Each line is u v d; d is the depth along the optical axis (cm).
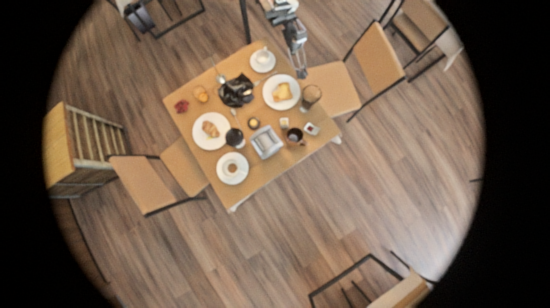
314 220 164.5
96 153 136.6
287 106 101.8
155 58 198.0
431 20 110.2
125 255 165.0
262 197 169.6
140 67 197.1
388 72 101.9
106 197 175.0
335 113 132.5
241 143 87.8
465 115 173.6
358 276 154.6
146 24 180.2
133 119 187.2
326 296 152.9
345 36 193.0
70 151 106.8
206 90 107.3
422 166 167.7
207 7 206.5
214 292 157.2
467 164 165.3
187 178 129.0
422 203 162.1
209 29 200.9
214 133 98.2
